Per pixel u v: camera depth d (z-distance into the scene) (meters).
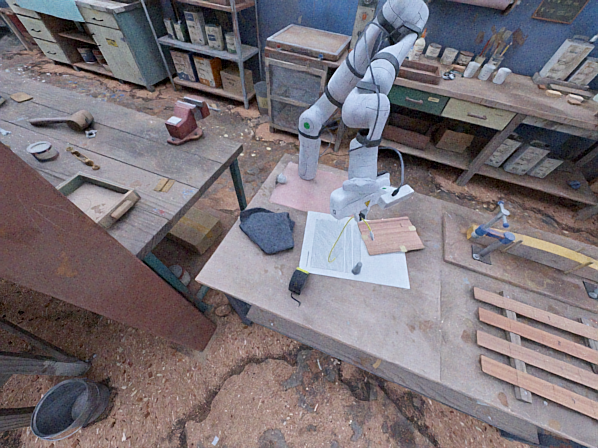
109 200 0.869
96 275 0.543
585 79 1.881
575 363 0.716
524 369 0.677
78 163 0.987
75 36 2.896
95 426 1.111
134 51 2.671
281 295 0.773
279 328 1.224
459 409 1.075
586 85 1.914
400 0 0.531
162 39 2.681
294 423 1.180
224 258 0.838
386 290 0.812
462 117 1.897
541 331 0.743
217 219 1.521
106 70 3.108
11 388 1.171
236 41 2.368
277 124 2.569
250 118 2.870
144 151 1.065
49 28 2.836
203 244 1.466
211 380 1.256
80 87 3.002
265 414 1.193
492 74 2.062
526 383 0.652
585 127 1.659
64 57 3.079
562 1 1.755
